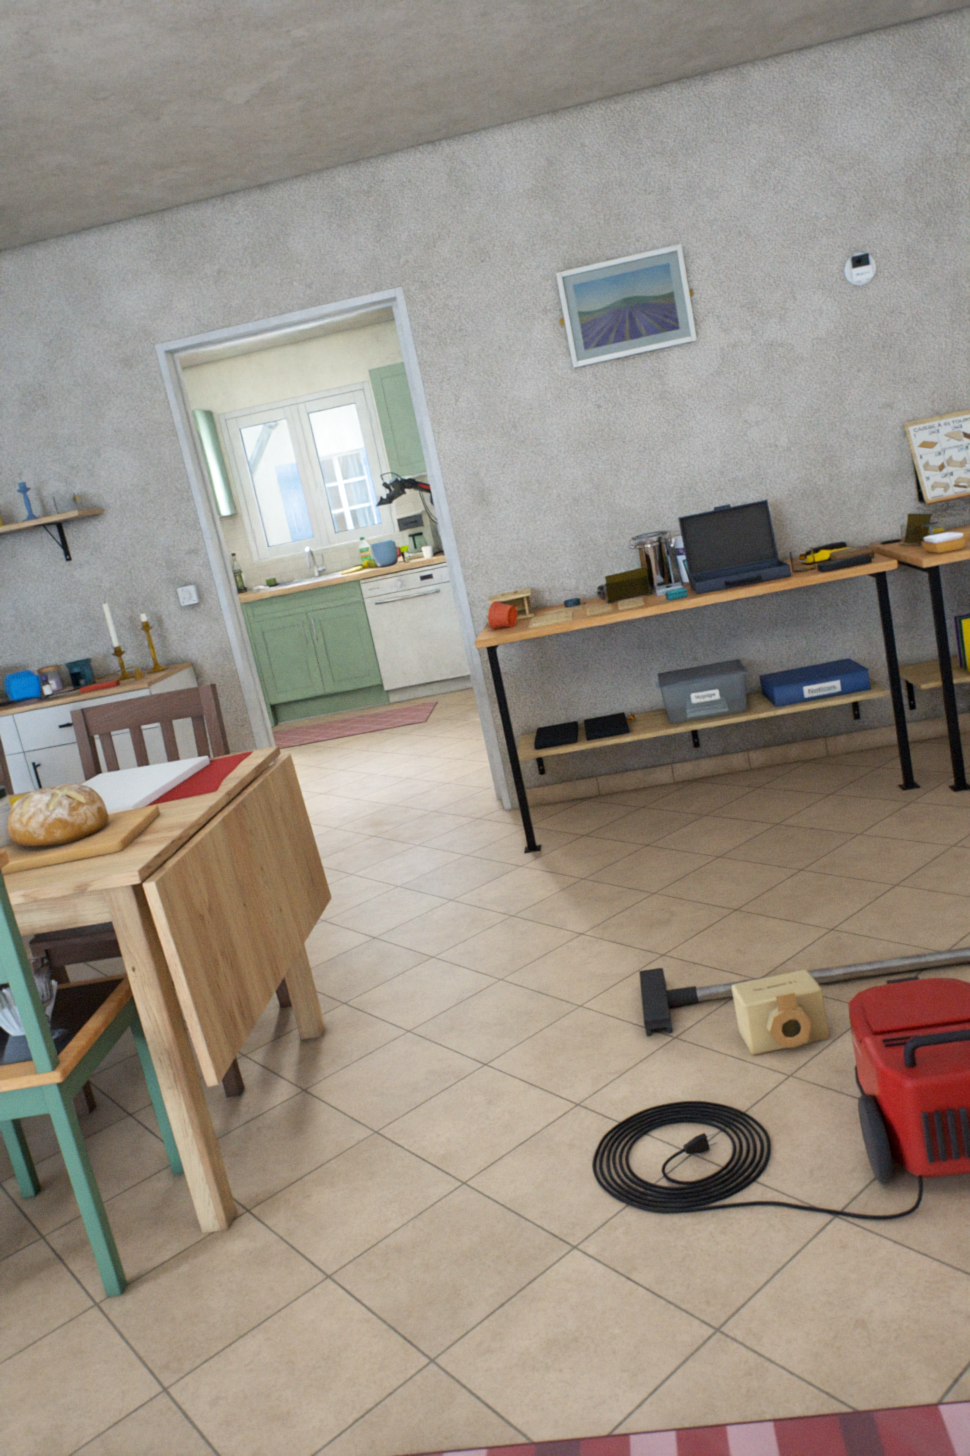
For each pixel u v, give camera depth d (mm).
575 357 4105
